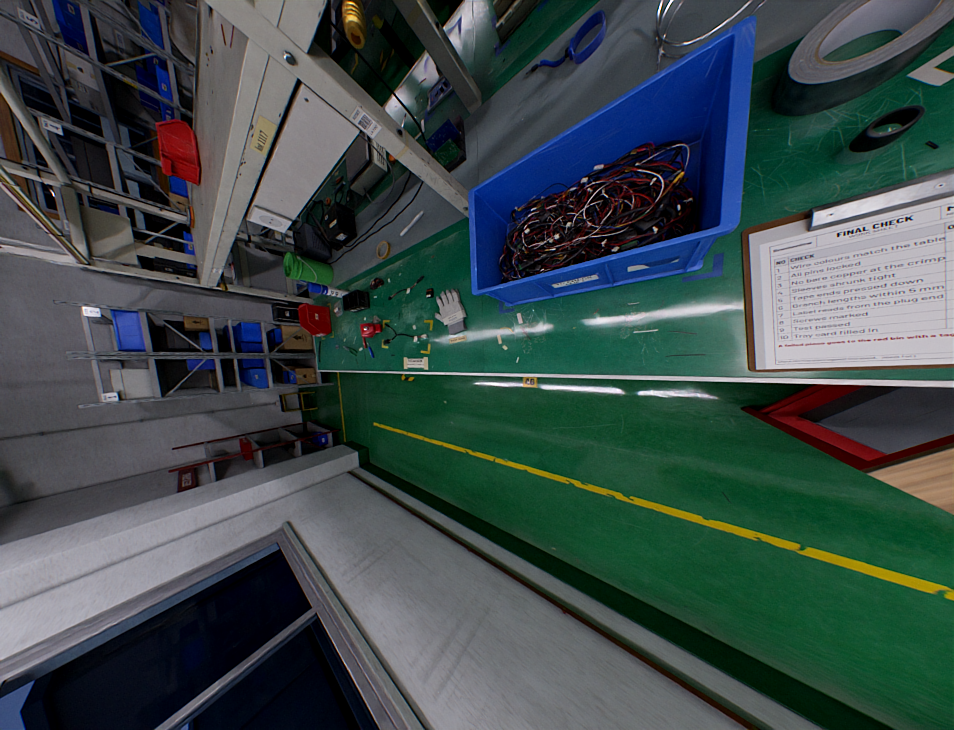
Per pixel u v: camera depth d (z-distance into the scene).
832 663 0.835
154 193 2.421
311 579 1.388
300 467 2.434
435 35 0.492
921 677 0.730
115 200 0.949
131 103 2.663
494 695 0.878
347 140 0.421
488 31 0.593
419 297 0.871
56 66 2.171
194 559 1.534
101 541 1.476
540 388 1.413
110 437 2.625
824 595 0.830
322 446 3.591
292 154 0.446
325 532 1.751
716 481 0.973
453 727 0.803
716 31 0.365
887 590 0.750
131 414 2.730
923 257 0.282
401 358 0.985
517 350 0.641
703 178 0.365
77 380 2.459
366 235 1.051
